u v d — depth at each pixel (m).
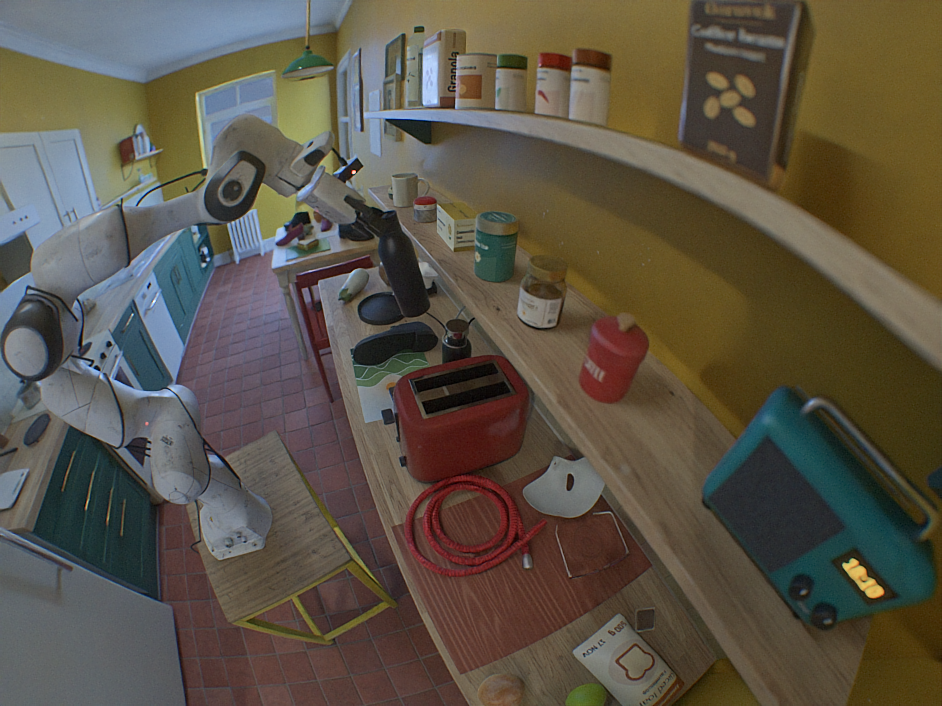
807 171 0.178
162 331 1.876
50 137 0.606
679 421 0.391
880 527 0.094
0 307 0.557
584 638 0.443
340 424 1.932
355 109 2.122
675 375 0.460
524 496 0.677
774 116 0.126
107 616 0.475
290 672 0.843
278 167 0.426
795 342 0.256
